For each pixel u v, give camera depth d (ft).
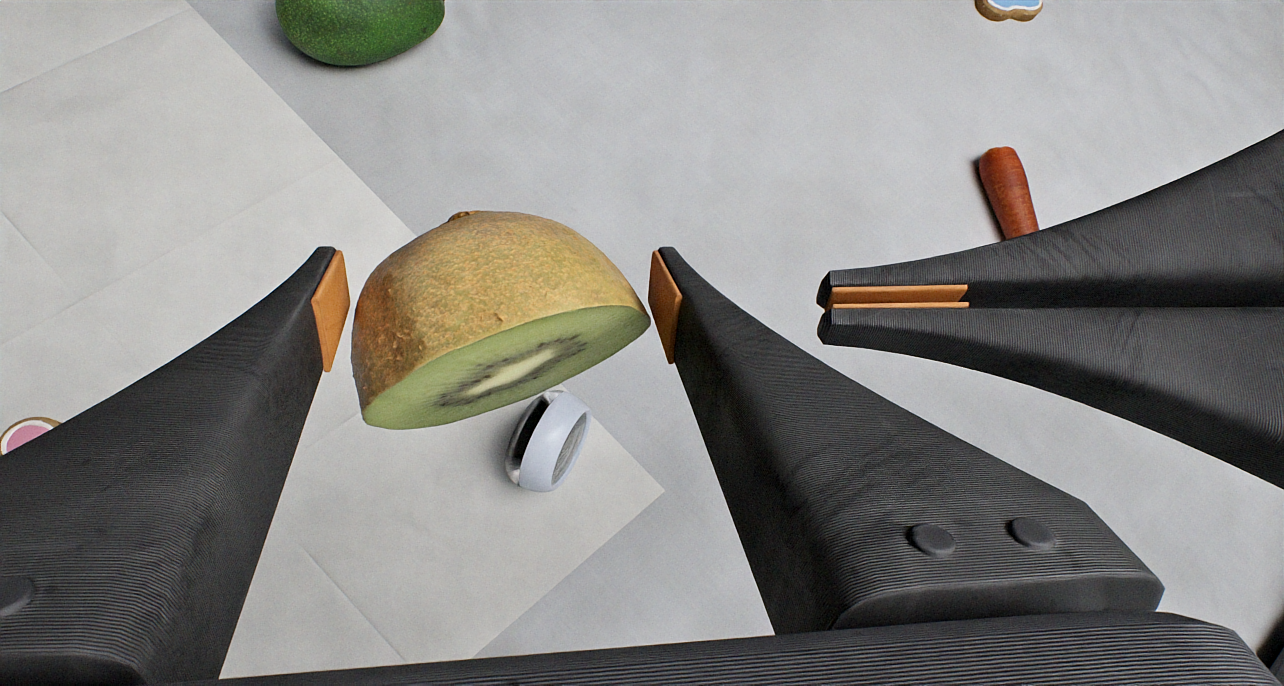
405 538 1.419
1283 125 2.191
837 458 0.302
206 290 1.502
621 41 1.876
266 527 0.329
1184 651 0.213
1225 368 0.421
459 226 0.463
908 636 0.211
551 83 1.800
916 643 0.208
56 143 1.545
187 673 0.245
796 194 1.821
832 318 0.468
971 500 0.282
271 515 0.337
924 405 1.699
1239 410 0.415
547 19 1.858
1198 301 0.473
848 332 0.476
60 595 0.222
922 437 0.318
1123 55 2.169
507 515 1.465
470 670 0.195
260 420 0.326
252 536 0.310
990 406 1.727
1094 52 2.152
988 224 1.892
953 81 2.024
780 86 1.917
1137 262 0.447
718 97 1.872
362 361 0.465
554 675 0.193
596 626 1.429
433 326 0.426
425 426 0.554
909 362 1.727
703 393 0.401
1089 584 0.255
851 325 0.466
